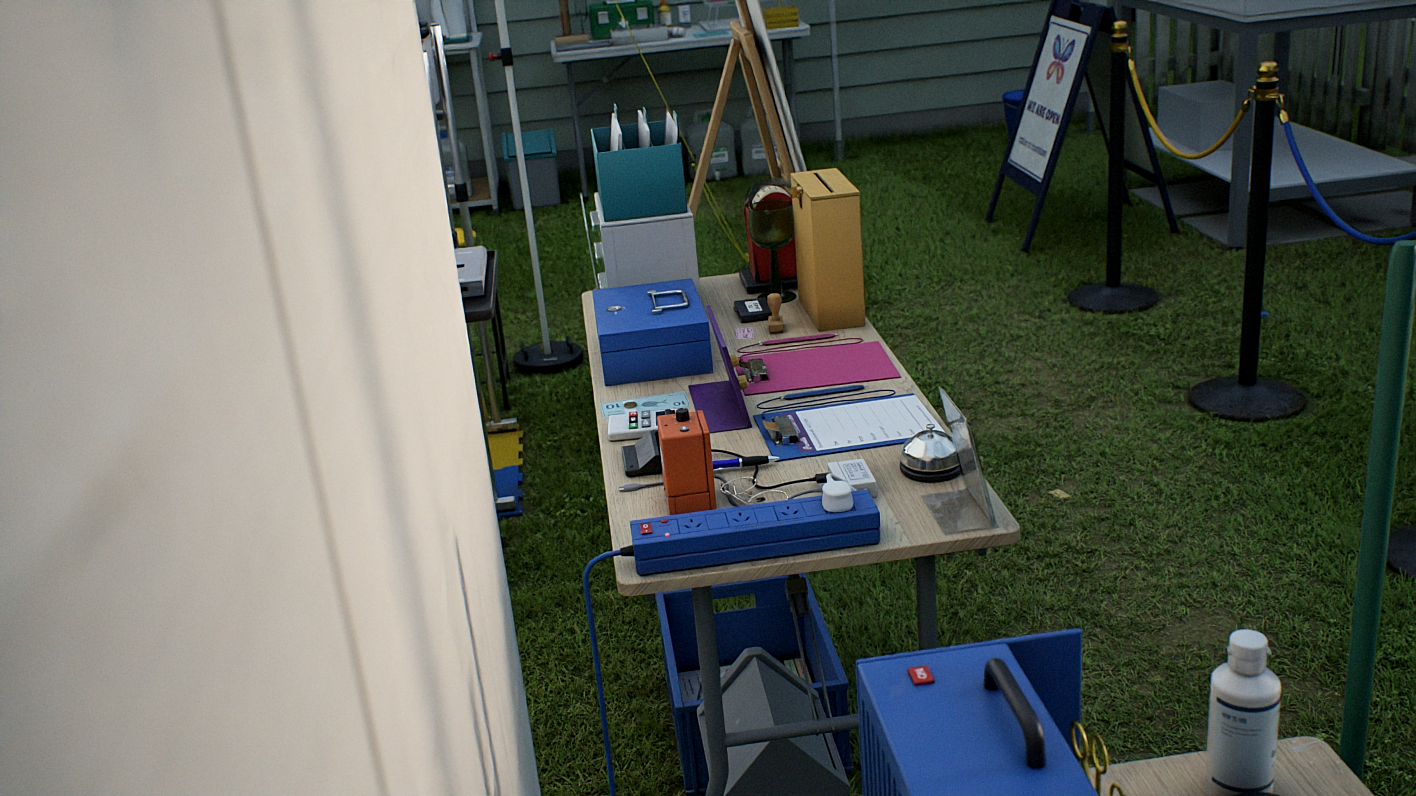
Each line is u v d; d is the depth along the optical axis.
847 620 2.900
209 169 0.451
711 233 5.838
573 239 5.891
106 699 0.305
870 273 5.107
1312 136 5.540
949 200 6.026
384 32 0.975
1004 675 1.025
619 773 2.478
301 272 0.577
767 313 2.482
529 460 3.815
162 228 0.391
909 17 6.963
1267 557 2.995
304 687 0.492
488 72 6.816
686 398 2.172
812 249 2.358
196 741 0.364
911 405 2.057
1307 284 4.606
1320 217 5.302
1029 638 1.127
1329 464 3.336
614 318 2.289
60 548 0.290
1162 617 2.813
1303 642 2.677
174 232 0.403
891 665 1.107
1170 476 3.378
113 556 0.320
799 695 2.174
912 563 3.090
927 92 7.109
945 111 7.153
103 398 0.327
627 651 2.872
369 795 0.584
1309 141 5.467
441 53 3.603
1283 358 4.023
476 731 1.003
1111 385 3.955
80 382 0.314
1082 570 3.010
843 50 6.975
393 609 0.697
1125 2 5.651
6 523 0.266
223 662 0.397
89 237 0.331
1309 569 2.934
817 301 2.385
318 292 0.607
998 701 1.049
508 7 6.713
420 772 0.718
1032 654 1.131
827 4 6.888
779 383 2.188
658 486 1.883
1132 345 4.201
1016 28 7.039
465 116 6.877
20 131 0.297
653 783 2.446
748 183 6.588
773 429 1.982
